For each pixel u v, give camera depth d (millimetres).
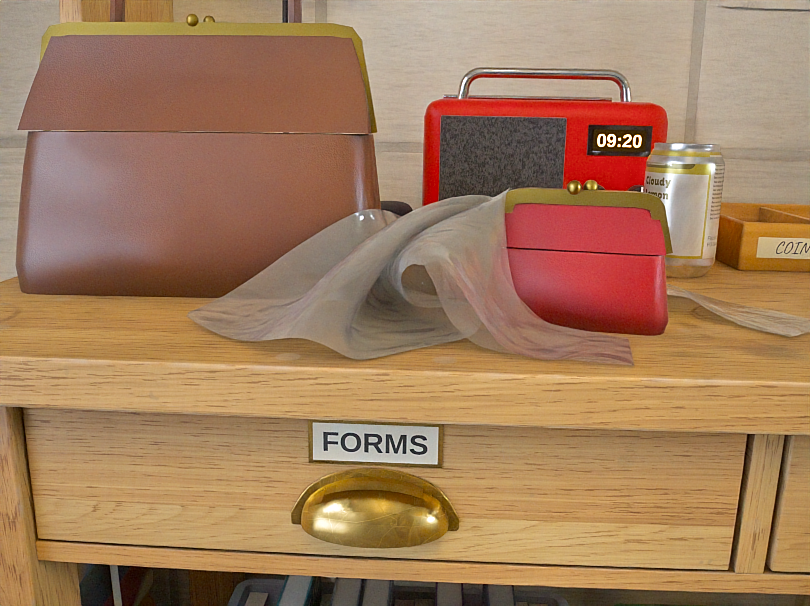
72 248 530
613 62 878
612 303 453
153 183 523
